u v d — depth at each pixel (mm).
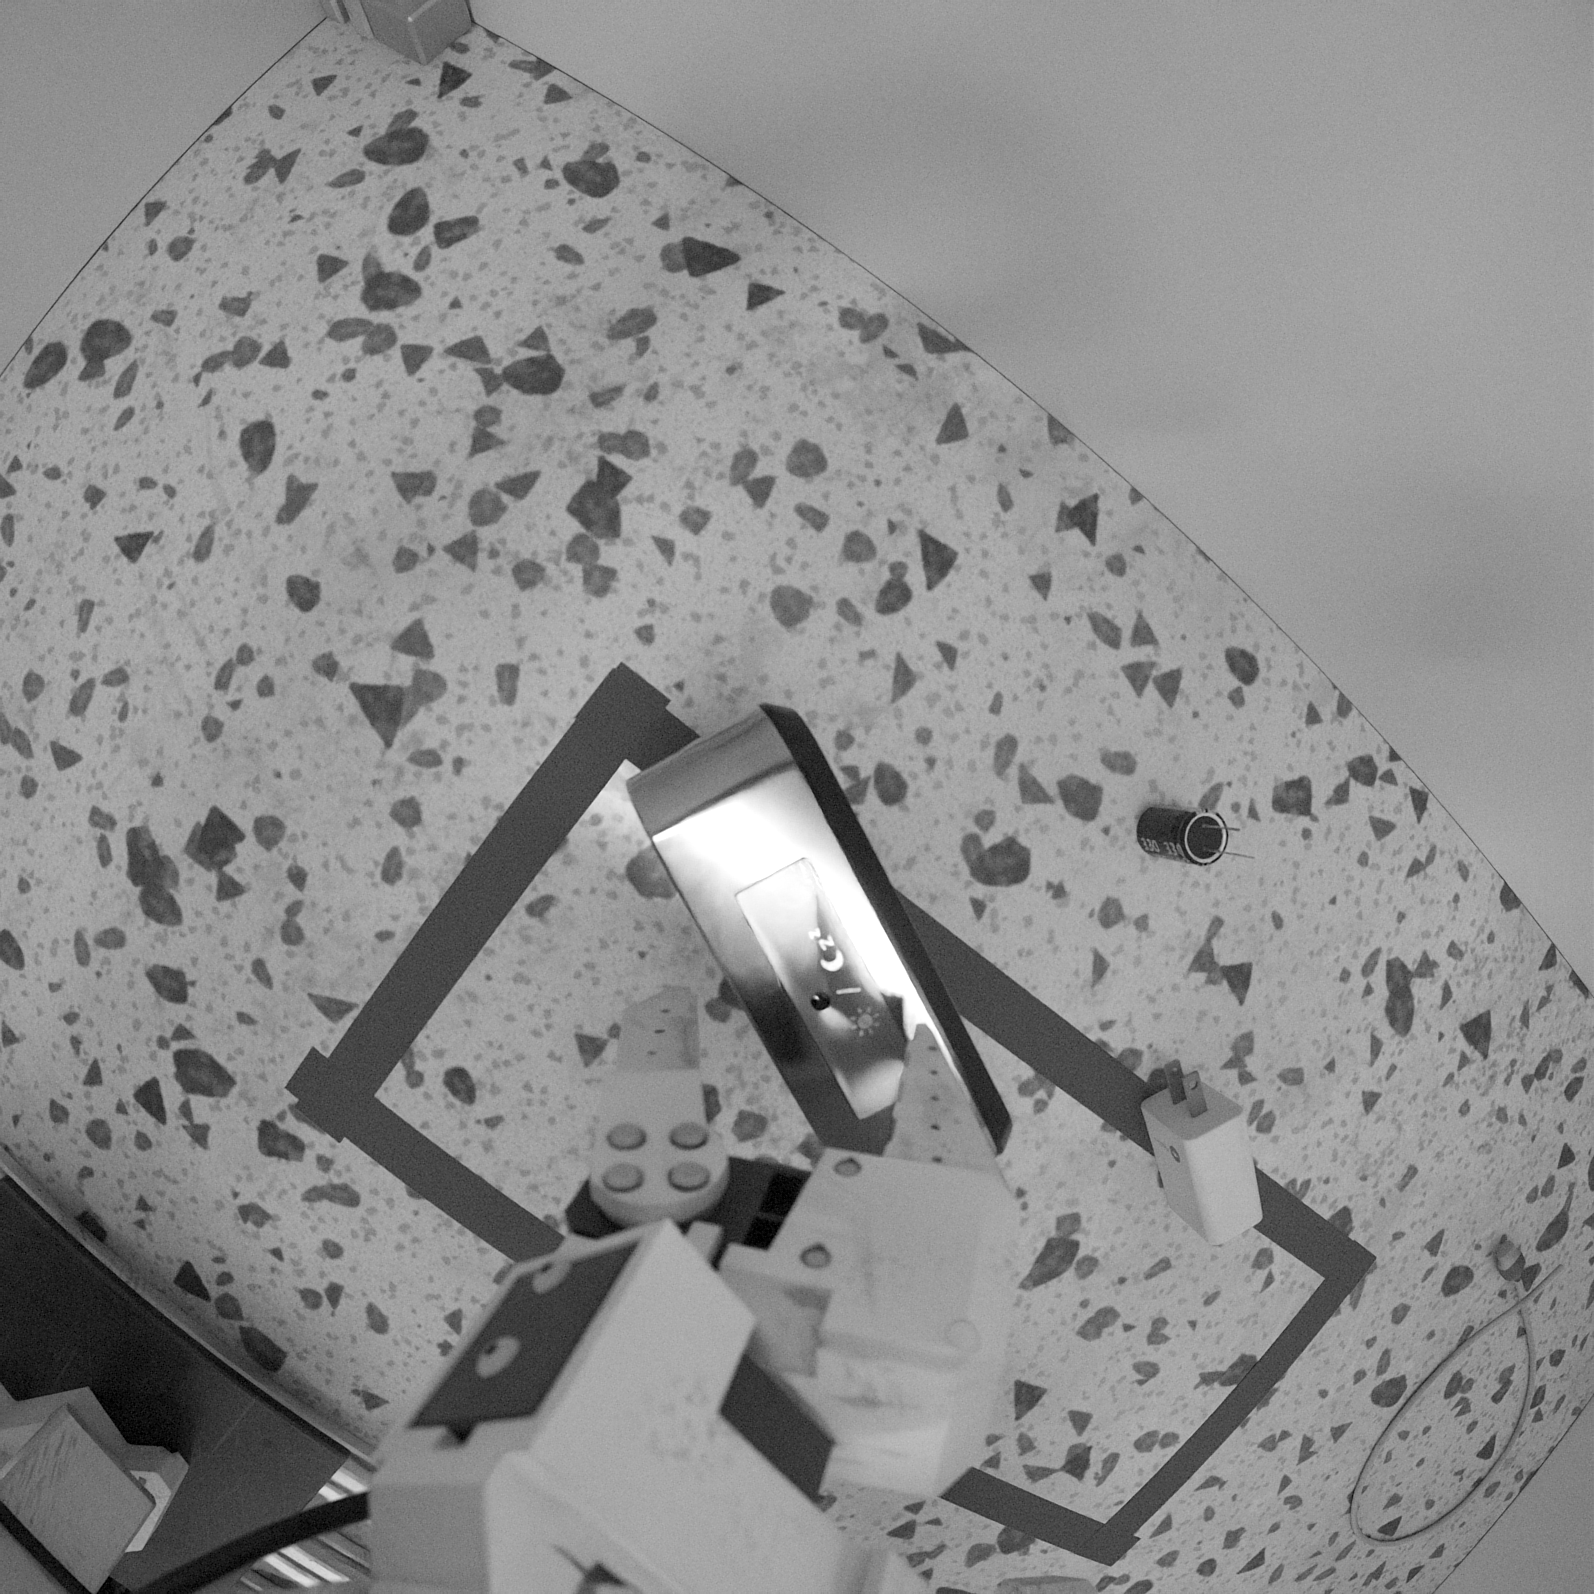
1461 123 108
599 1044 276
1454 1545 314
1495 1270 311
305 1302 265
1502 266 125
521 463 274
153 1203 260
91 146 222
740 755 206
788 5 189
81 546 259
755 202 281
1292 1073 298
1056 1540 290
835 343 283
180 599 263
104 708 260
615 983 276
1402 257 142
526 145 274
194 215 262
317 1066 267
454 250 272
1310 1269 300
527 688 274
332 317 268
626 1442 76
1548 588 180
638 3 218
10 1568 142
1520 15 85
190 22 218
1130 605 292
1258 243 167
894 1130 153
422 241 271
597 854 276
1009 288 244
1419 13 97
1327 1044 299
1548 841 262
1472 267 131
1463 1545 314
